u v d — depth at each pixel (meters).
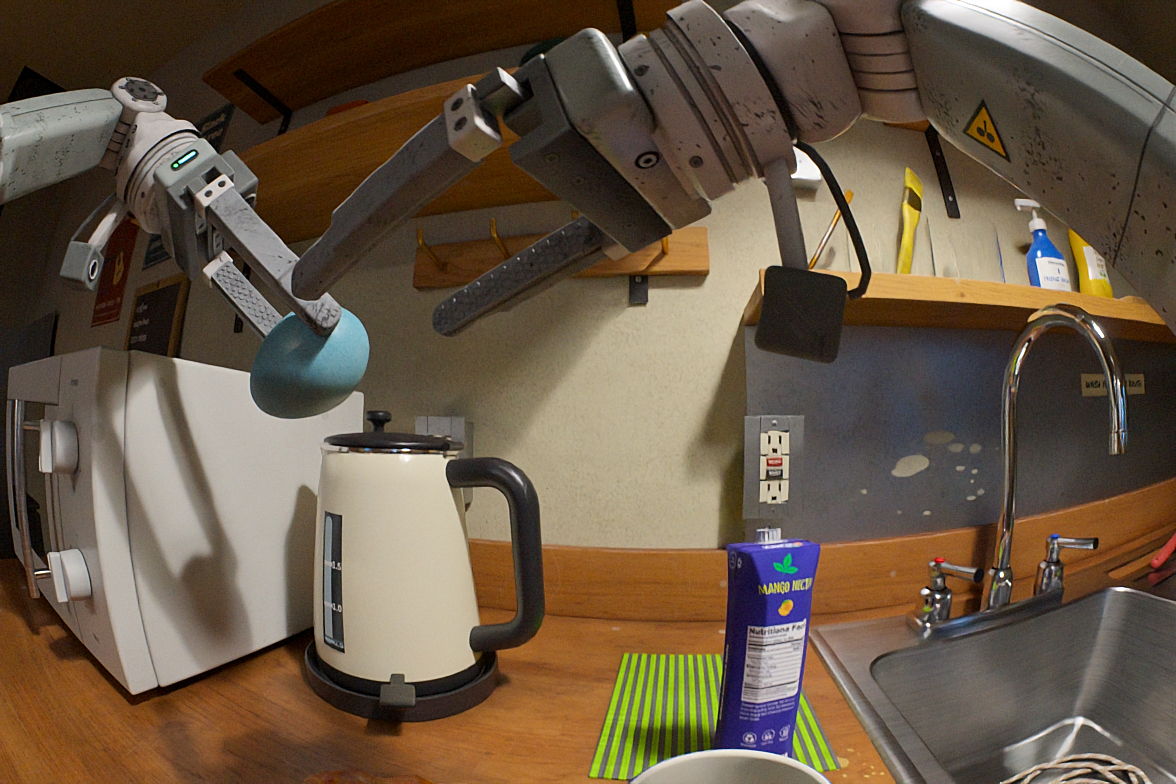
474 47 0.687
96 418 0.196
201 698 0.229
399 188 0.135
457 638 0.341
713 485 0.572
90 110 0.124
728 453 0.573
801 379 0.563
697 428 0.583
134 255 0.859
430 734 0.277
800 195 0.591
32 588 0.158
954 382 0.525
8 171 0.075
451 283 0.638
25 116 0.074
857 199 0.576
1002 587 0.374
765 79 0.117
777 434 0.518
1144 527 0.391
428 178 0.135
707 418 0.582
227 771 0.163
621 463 0.593
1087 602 0.311
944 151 0.557
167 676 0.211
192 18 0.890
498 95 0.125
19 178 0.088
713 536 0.565
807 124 0.125
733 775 0.146
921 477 0.521
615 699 0.349
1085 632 0.302
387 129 0.446
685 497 0.576
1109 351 0.234
